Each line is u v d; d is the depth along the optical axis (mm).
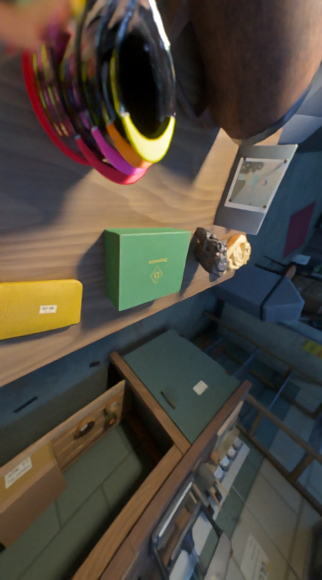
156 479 983
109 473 1438
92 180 254
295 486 1467
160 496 905
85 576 797
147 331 1785
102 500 1341
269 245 2947
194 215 412
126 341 1640
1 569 1181
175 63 270
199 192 393
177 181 345
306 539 1325
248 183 413
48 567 1177
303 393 2086
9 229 222
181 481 967
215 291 2208
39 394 1283
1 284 228
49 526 1268
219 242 406
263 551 1261
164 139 169
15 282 238
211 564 903
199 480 1297
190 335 2462
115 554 829
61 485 1204
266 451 1582
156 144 166
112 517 1293
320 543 1282
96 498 1347
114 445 1561
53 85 160
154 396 1290
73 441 1329
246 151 409
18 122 198
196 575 1179
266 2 201
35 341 296
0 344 267
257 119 275
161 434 1368
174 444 1097
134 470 1455
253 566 1221
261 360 2372
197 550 1208
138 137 154
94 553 829
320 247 4393
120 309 315
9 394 1150
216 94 269
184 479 1005
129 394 1557
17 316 244
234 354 2434
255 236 2477
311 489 1496
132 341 1696
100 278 322
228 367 2257
